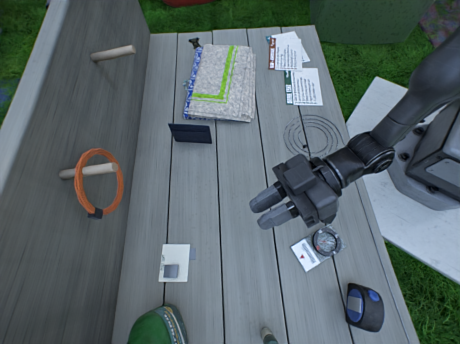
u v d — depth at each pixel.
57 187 0.305
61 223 0.308
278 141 0.578
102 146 0.418
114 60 0.488
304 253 0.466
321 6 1.637
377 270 0.454
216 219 0.500
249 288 0.444
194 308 0.432
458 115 0.470
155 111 0.623
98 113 0.413
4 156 0.249
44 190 0.285
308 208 0.291
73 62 0.356
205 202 0.516
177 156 0.565
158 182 0.538
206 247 0.477
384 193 0.576
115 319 0.427
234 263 0.463
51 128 0.302
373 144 0.297
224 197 0.520
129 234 0.490
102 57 0.401
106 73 0.451
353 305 0.398
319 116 0.605
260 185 0.531
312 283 0.446
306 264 0.457
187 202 0.517
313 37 0.733
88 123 0.381
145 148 0.576
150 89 0.655
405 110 0.261
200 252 0.473
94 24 0.424
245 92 0.615
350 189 0.523
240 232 0.488
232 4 2.066
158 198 0.522
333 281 0.447
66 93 0.335
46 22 0.337
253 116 0.603
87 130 0.377
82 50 0.381
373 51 1.766
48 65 0.307
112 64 0.478
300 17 1.975
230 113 0.581
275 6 2.049
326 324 0.419
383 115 0.674
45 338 0.278
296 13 1.975
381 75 1.694
